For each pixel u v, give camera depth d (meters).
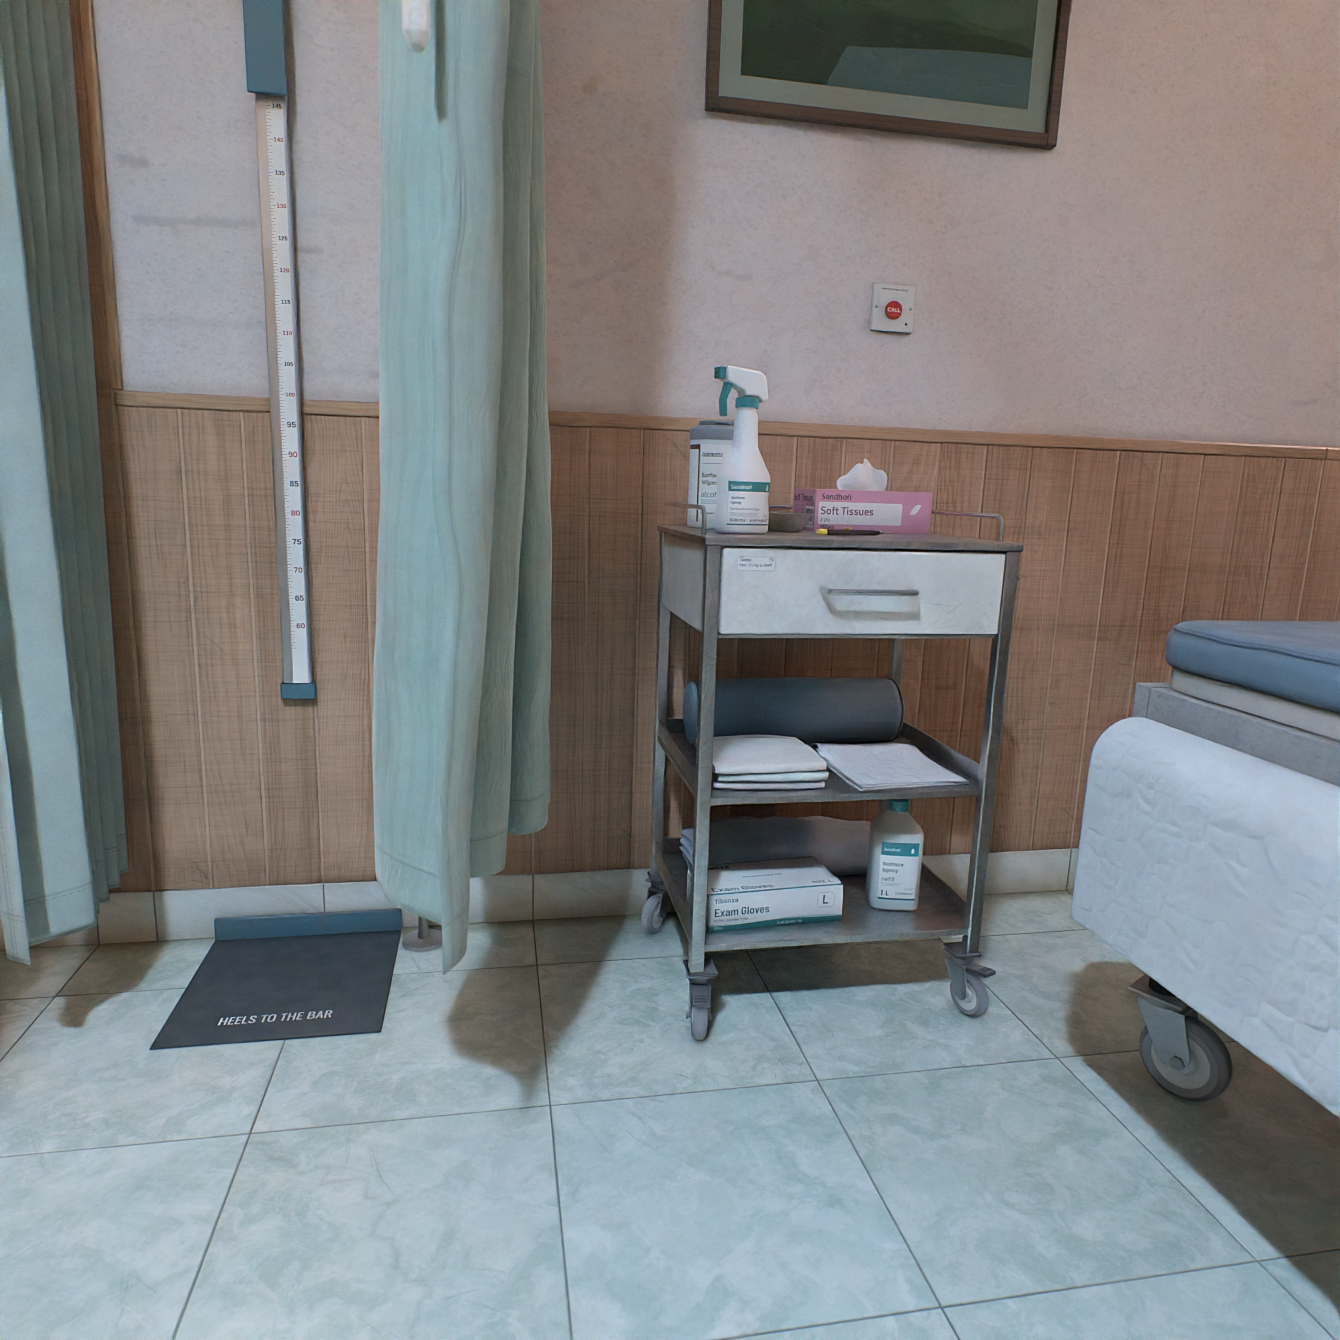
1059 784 2.050
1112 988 1.688
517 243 1.069
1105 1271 1.064
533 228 1.207
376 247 1.596
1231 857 0.951
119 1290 0.998
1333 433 2.017
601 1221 1.114
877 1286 1.034
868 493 1.649
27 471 1.261
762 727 1.682
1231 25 1.800
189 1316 0.970
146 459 1.585
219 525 1.627
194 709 1.678
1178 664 1.224
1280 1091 1.405
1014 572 1.448
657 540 1.777
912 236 1.764
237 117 1.520
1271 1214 1.159
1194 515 1.985
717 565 1.356
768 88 1.657
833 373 1.787
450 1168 1.192
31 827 1.329
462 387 0.865
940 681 1.947
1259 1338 0.985
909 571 1.412
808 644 1.875
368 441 1.645
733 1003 1.598
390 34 0.922
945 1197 1.169
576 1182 1.175
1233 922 0.949
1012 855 2.062
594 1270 1.043
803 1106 1.335
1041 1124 1.313
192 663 1.663
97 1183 1.148
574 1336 0.961
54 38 1.349
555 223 1.642
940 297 1.797
